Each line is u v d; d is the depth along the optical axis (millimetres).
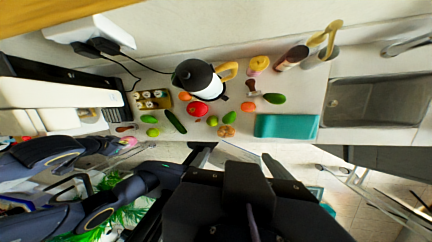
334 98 474
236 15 200
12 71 237
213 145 1218
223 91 396
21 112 245
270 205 52
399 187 1220
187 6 178
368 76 325
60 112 302
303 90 367
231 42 287
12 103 235
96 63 377
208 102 438
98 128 1355
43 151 179
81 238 862
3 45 256
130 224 1084
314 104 373
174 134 512
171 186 499
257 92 342
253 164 83
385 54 301
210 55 339
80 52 220
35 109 268
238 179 64
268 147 1363
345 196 1364
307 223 52
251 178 65
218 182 81
